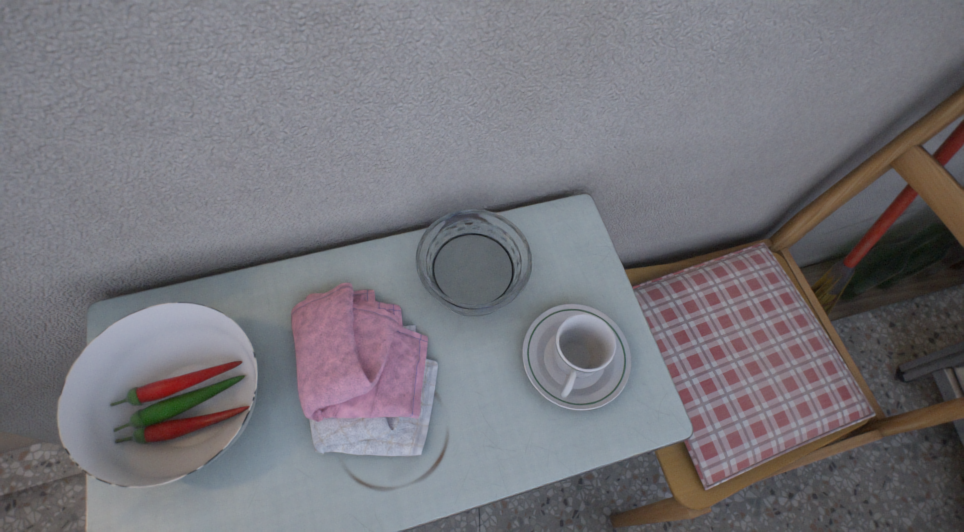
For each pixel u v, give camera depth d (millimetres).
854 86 706
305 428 566
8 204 469
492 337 623
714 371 894
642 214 862
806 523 1251
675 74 578
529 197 715
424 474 555
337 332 551
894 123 838
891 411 1379
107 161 459
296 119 479
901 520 1269
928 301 1523
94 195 488
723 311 945
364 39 427
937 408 824
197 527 520
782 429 868
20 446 1199
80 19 352
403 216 667
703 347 911
